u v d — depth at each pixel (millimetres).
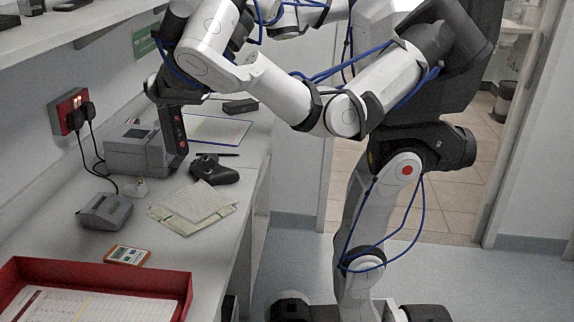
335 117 734
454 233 2565
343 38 1974
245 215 1109
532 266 2340
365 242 1289
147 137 1232
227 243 1004
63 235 994
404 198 2877
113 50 1423
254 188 1237
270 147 2229
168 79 749
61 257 929
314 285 2113
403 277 2202
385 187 1158
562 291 2182
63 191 1153
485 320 1982
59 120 1112
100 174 1223
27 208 1031
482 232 2449
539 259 2396
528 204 2298
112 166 1231
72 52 1189
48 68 1091
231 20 681
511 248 2433
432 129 1119
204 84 691
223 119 1644
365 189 1201
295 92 727
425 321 1503
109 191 1167
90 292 837
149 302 824
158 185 1209
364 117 749
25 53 642
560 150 2144
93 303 813
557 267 2345
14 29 725
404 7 909
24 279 857
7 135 967
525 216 2333
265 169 2099
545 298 2131
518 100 2088
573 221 2322
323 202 2388
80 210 1075
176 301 830
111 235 1004
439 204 2837
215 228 1052
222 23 665
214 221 1066
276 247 2350
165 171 1227
